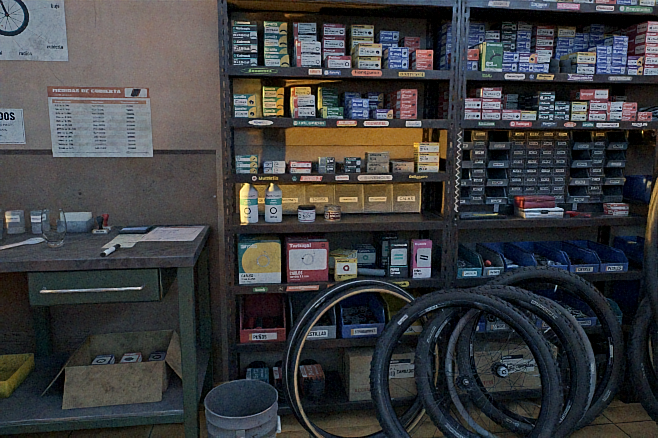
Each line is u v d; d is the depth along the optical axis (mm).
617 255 2307
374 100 2149
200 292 2248
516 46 2195
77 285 1651
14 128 2090
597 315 2121
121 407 1797
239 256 2021
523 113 2080
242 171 1965
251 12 2131
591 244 2484
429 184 2343
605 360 2112
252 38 1886
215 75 2166
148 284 1682
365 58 1959
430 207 2393
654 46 2103
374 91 2265
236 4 2047
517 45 2195
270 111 2089
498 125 2047
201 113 2185
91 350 2126
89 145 2141
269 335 2074
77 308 2253
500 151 2304
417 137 2327
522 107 2247
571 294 2441
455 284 2136
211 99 2180
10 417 1730
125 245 1820
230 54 2152
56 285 1641
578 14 2152
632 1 2061
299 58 1912
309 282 2066
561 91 2384
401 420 2074
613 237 2553
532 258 2204
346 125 1962
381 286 2012
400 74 1958
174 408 1792
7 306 2211
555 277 2116
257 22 2148
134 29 2092
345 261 2083
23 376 1978
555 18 2266
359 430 2133
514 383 2088
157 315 2308
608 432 2127
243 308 2284
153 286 1685
